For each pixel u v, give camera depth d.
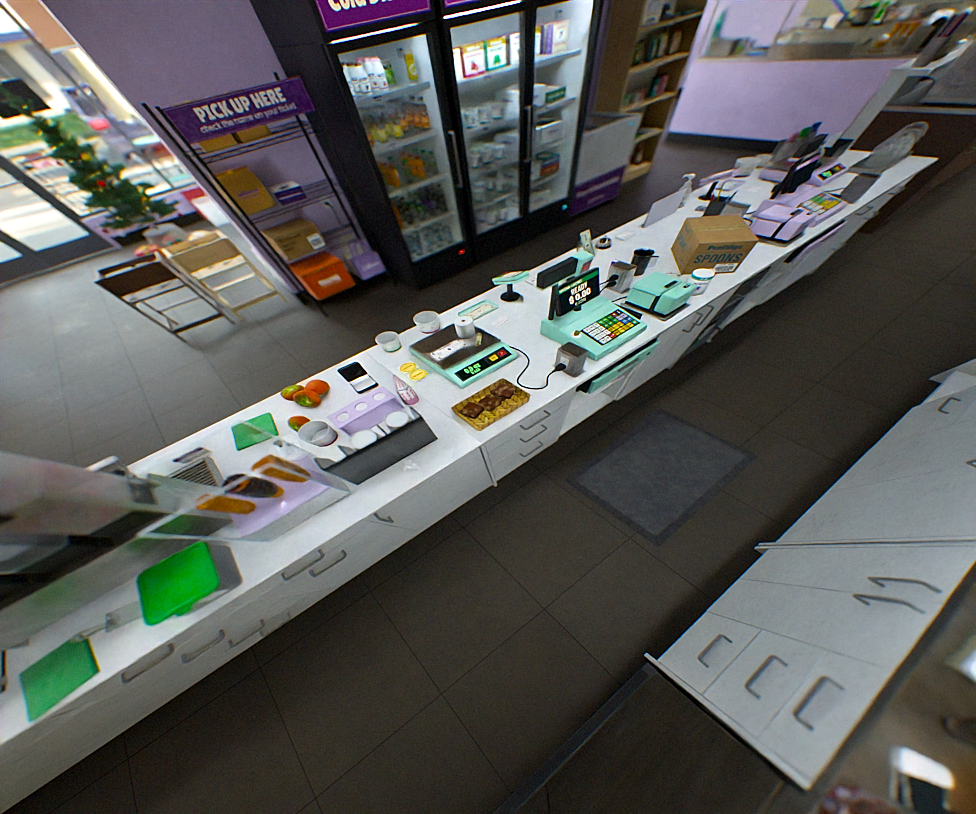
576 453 1.876
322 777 1.203
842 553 1.052
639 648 1.319
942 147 2.261
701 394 2.018
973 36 2.388
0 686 0.785
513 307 1.452
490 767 1.168
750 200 1.778
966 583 0.679
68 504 0.631
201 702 1.380
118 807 1.218
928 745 0.547
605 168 3.276
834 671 0.723
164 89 1.775
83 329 3.392
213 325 3.146
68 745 1.036
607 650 1.327
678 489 1.671
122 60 1.638
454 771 1.173
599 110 3.281
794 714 0.663
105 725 1.096
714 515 1.588
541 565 1.545
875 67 3.125
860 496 1.278
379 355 1.362
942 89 2.127
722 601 1.270
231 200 2.002
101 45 1.577
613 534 1.590
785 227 1.441
